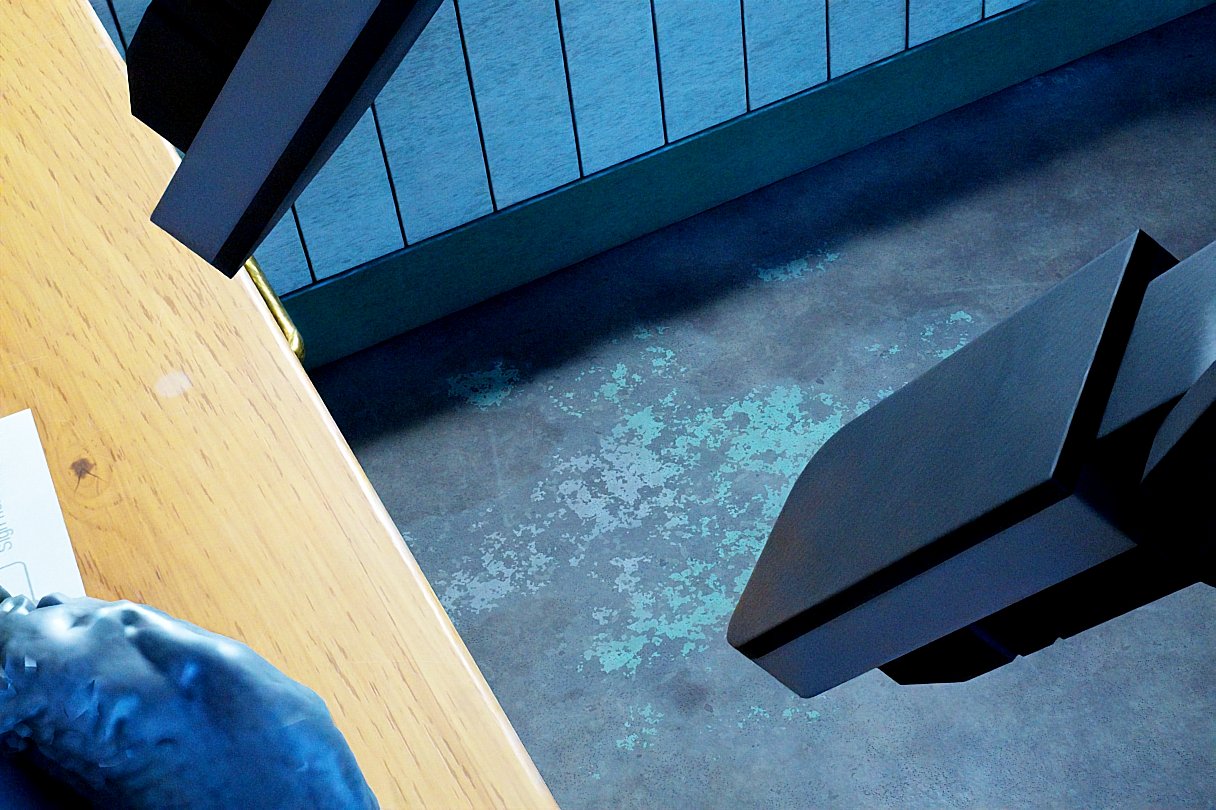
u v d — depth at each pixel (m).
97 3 1.429
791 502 0.139
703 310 1.756
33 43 0.792
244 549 0.559
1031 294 1.720
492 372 1.726
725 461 1.607
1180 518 0.097
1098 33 1.972
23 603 0.294
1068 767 1.342
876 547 0.117
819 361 1.686
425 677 0.515
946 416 0.122
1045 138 1.891
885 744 1.374
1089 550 0.104
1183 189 1.806
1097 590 0.113
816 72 1.823
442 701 0.509
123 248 0.678
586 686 1.445
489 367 1.731
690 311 1.757
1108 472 0.103
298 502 0.571
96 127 0.739
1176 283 0.108
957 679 0.126
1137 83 1.942
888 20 1.825
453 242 1.735
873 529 0.120
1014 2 1.891
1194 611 1.431
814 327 1.721
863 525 0.122
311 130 0.106
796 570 0.127
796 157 1.876
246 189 0.113
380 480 1.638
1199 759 1.334
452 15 1.585
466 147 1.680
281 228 1.640
